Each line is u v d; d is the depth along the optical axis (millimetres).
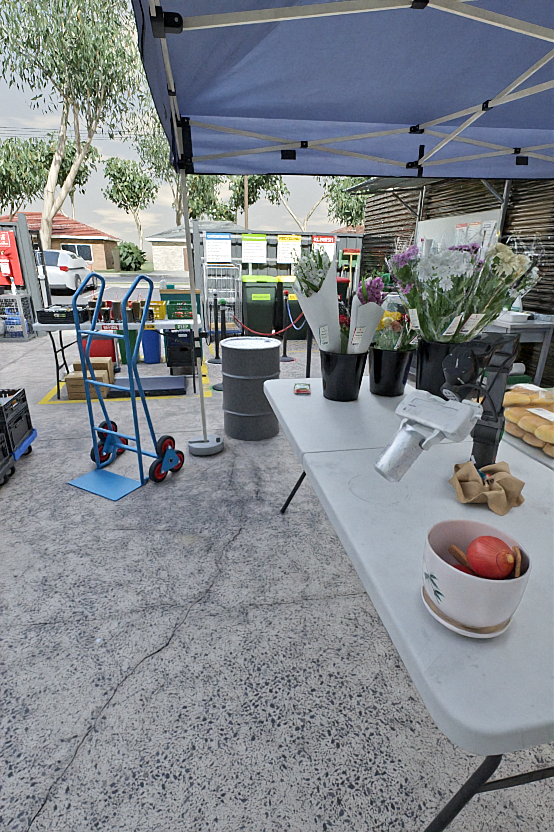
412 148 2771
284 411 1789
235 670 1465
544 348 3762
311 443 1485
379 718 1321
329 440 1512
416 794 1135
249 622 1659
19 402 2794
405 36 2066
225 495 2539
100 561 1972
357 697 1383
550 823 1082
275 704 1356
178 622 1653
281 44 2072
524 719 601
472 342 941
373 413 1787
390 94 2393
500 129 2821
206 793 1128
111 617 1669
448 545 835
